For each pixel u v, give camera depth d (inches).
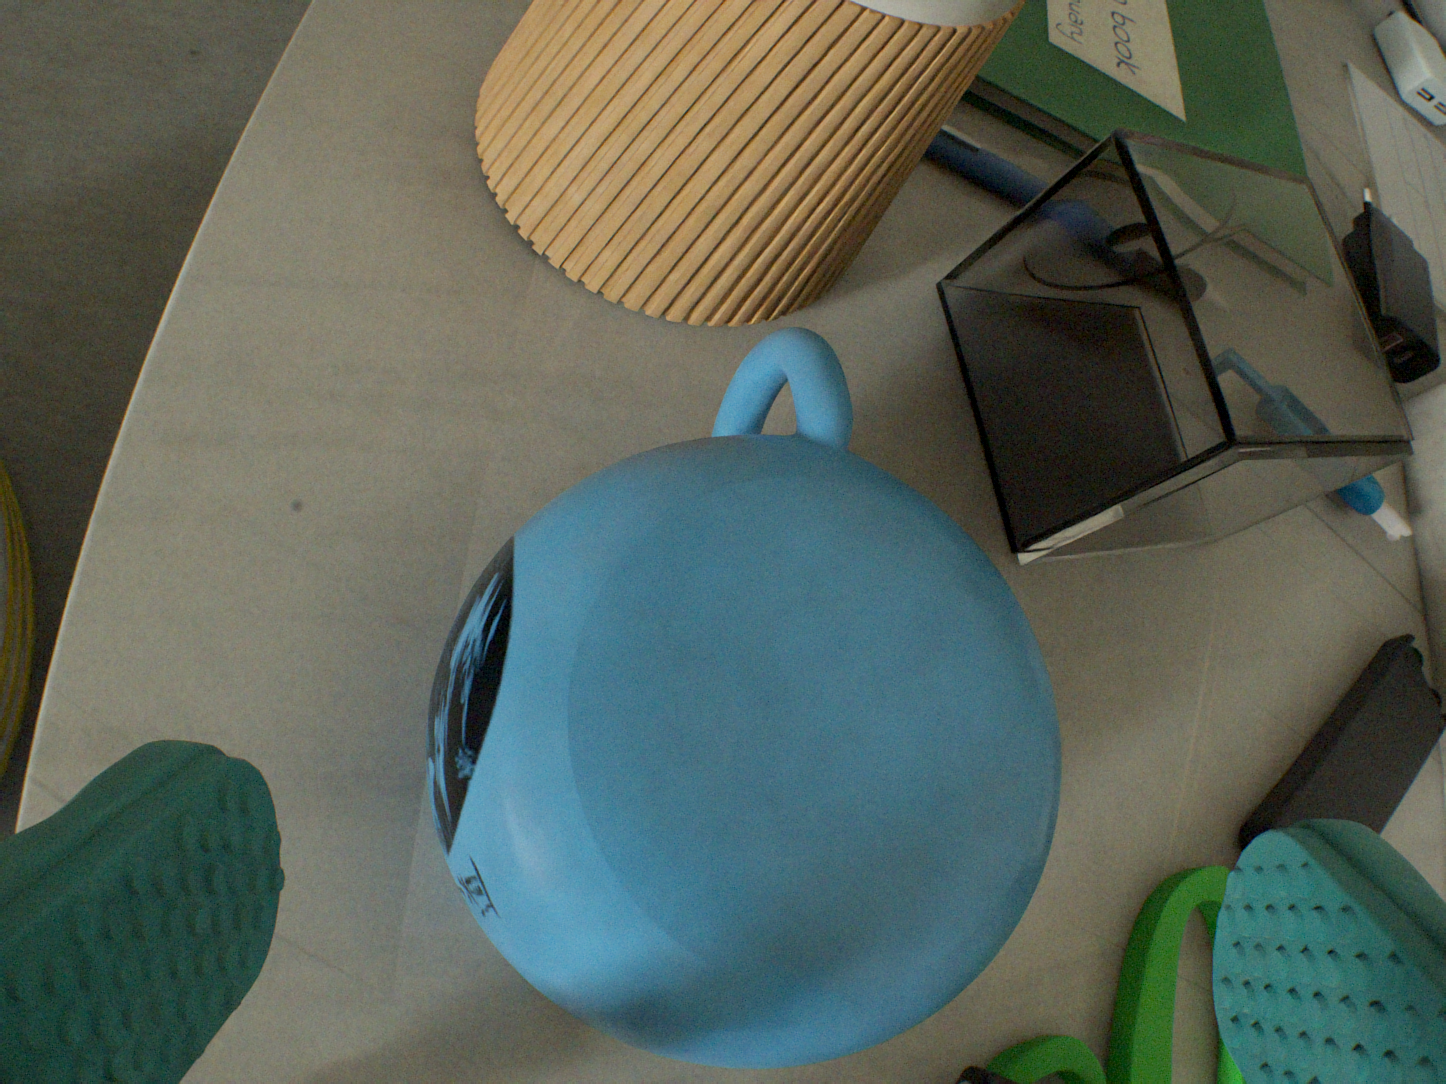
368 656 7.88
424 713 7.93
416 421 8.59
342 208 8.87
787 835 6.03
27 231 38.72
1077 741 10.25
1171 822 10.45
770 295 9.71
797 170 8.09
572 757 5.77
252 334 8.22
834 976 5.93
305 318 8.45
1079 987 9.43
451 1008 7.31
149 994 2.81
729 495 6.62
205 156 43.14
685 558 6.33
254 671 7.49
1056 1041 8.79
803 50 7.06
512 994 7.52
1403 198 17.16
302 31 9.23
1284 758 11.42
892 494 7.18
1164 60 13.89
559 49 8.08
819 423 7.24
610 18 7.54
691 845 5.80
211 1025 3.22
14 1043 2.07
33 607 32.55
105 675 7.01
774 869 5.94
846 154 8.03
